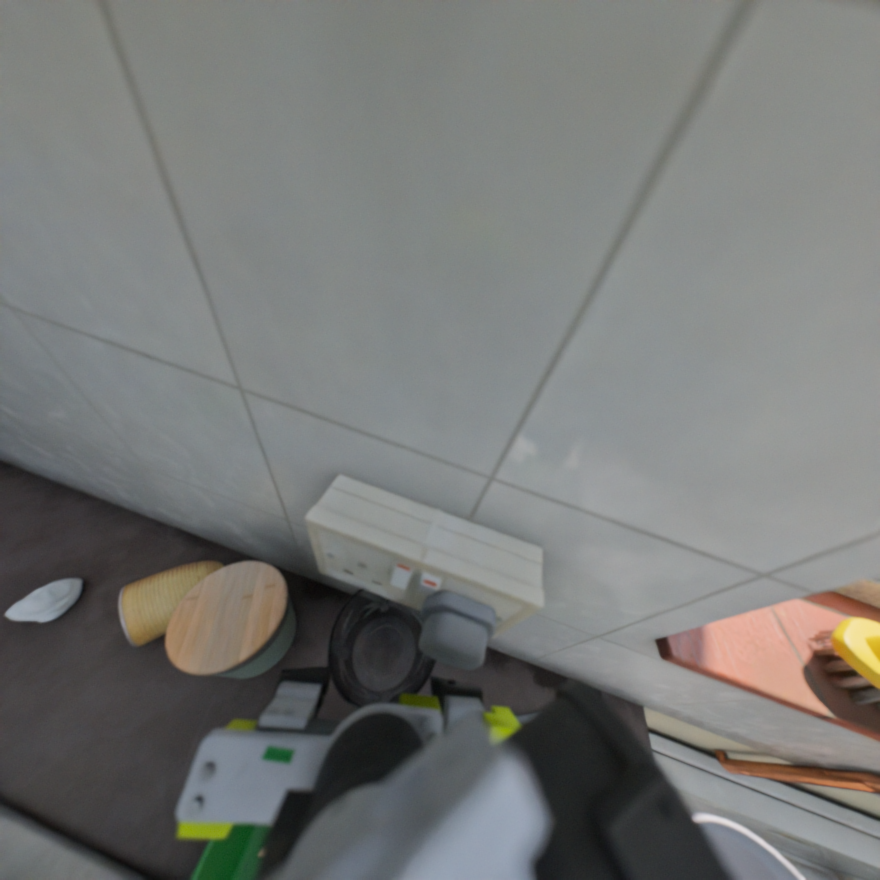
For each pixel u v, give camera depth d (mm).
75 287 140
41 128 97
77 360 181
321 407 150
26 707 244
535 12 58
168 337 146
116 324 150
